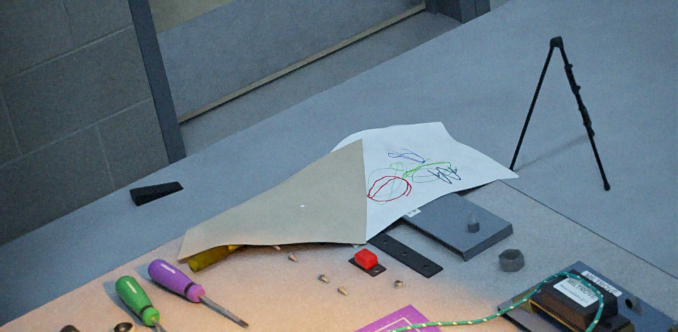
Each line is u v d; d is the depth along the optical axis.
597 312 1.879
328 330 2.047
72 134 3.773
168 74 4.057
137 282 2.175
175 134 3.950
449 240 2.151
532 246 2.137
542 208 2.212
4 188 3.716
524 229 2.175
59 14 3.638
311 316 2.079
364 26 4.384
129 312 2.154
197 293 2.135
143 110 3.868
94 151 3.826
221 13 4.087
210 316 2.116
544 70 3.531
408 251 2.166
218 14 4.083
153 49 3.822
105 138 3.832
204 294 2.145
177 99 4.101
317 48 4.314
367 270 2.145
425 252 2.165
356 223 2.232
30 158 3.728
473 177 2.301
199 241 2.266
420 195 2.255
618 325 1.888
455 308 2.045
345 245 2.211
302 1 4.227
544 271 2.083
